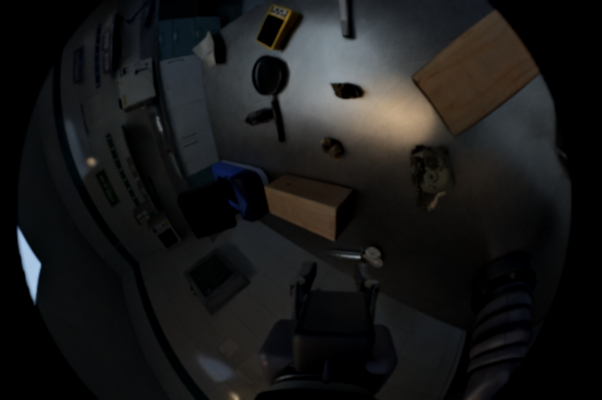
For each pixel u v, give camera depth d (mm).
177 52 971
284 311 1552
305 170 435
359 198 368
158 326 1212
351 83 235
